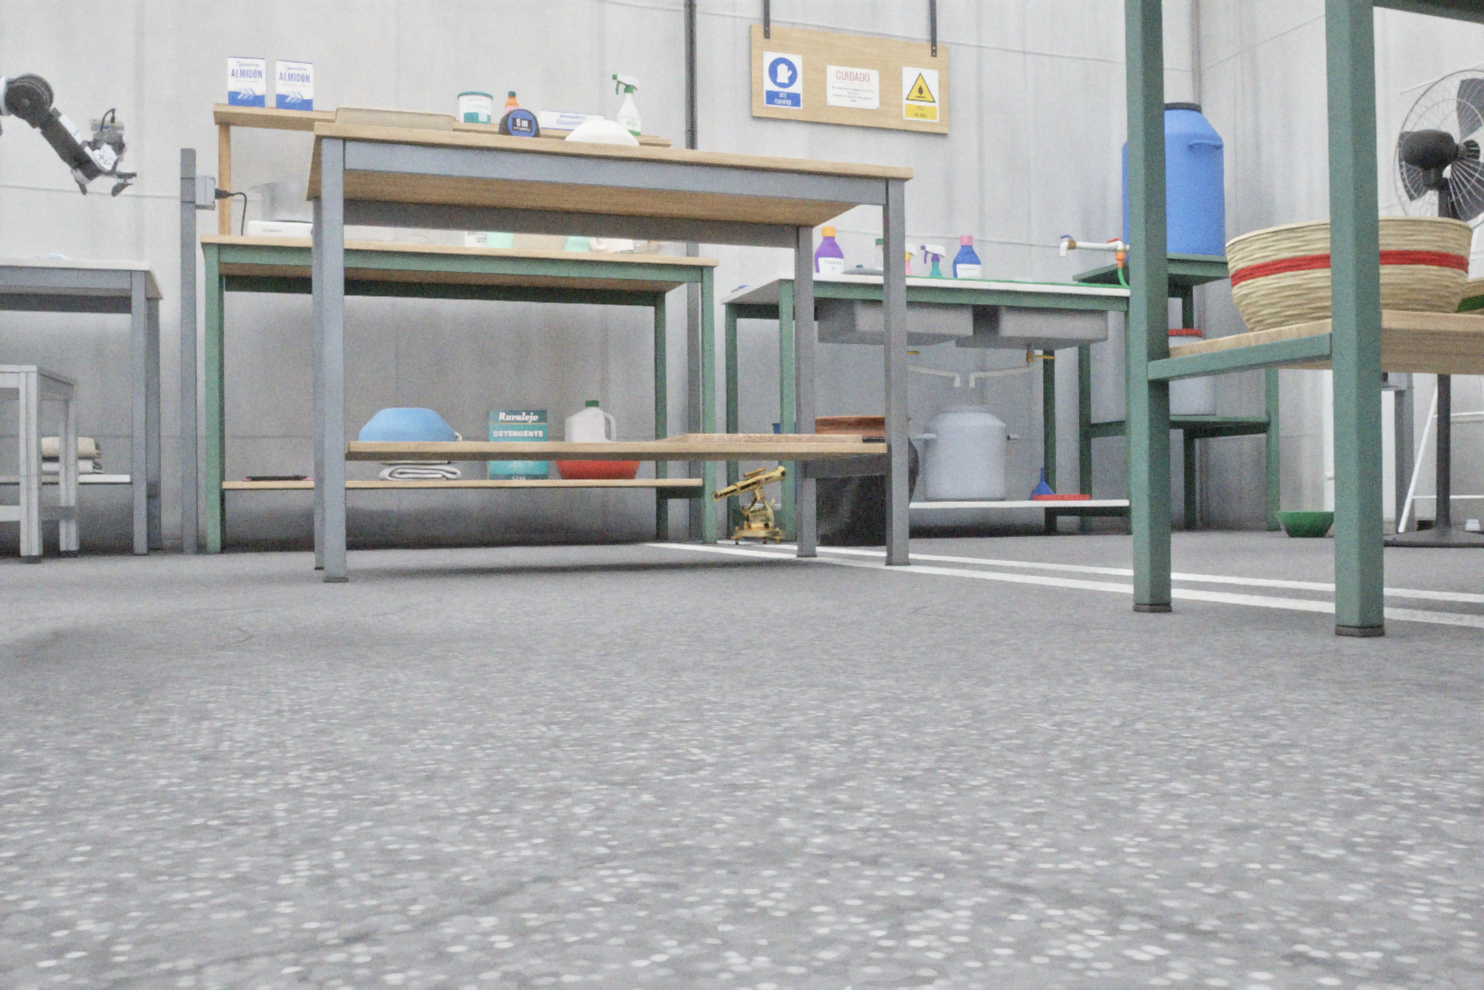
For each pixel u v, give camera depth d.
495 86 4.690
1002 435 4.751
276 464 4.445
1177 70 5.632
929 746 0.723
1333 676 0.977
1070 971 0.374
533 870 0.485
